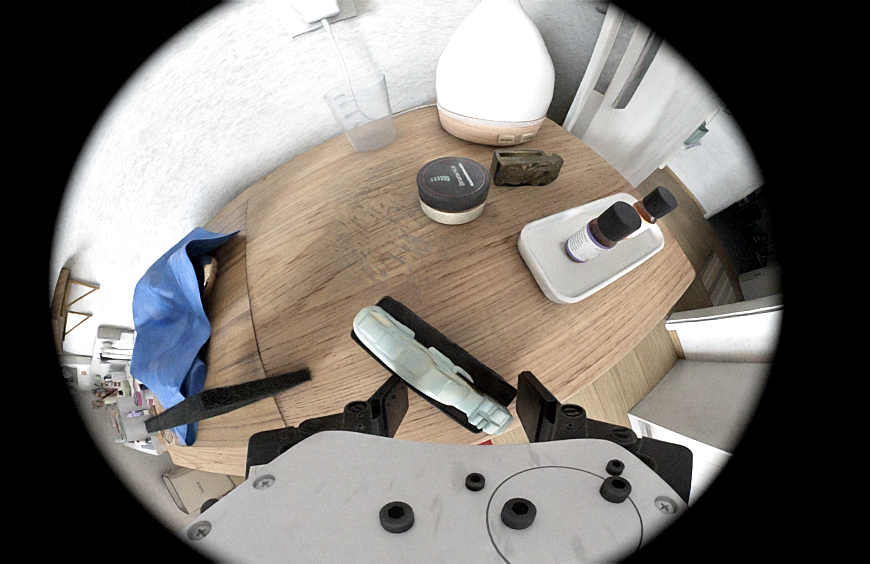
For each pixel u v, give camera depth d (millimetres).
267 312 160
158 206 159
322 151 221
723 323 331
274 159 231
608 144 230
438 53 158
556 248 134
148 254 201
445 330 134
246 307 165
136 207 129
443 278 145
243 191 248
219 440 125
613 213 77
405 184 177
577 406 56
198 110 101
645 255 110
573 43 127
